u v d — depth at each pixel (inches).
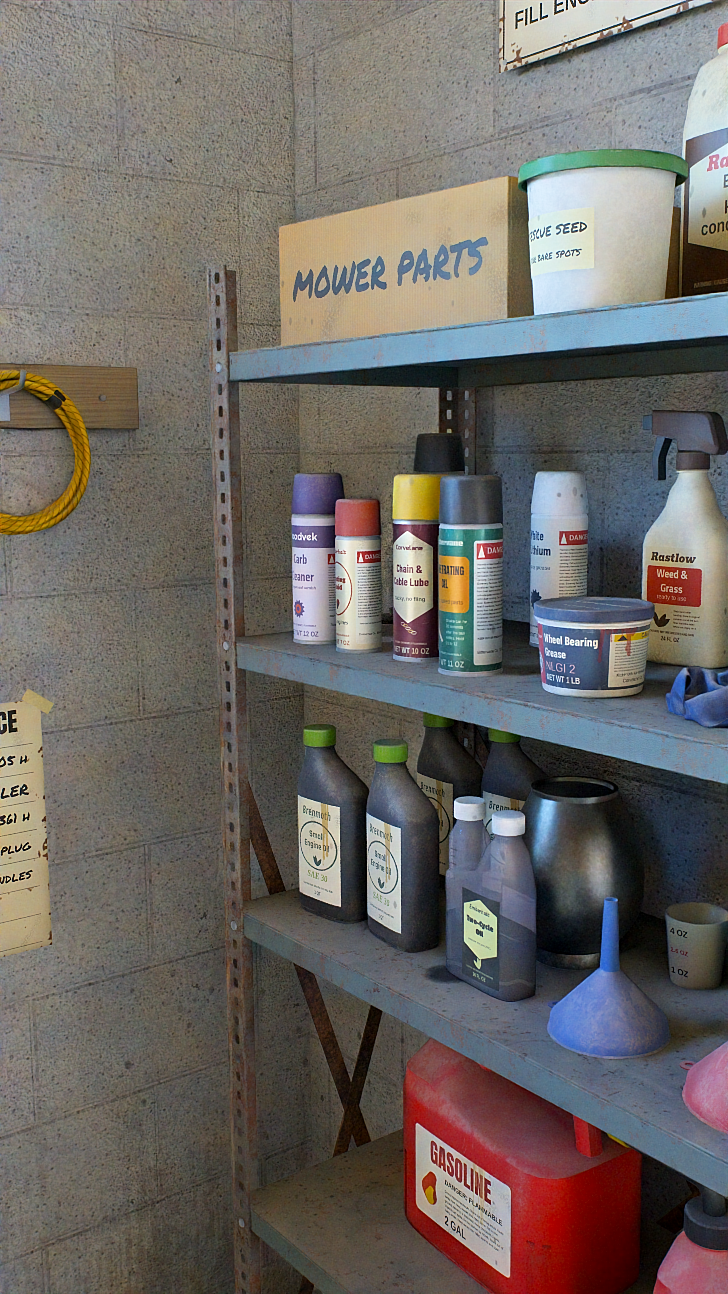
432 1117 61.25
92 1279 81.56
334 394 80.05
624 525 62.60
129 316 75.49
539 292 45.60
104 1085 80.45
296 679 57.41
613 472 62.82
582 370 62.08
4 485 72.12
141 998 81.34
